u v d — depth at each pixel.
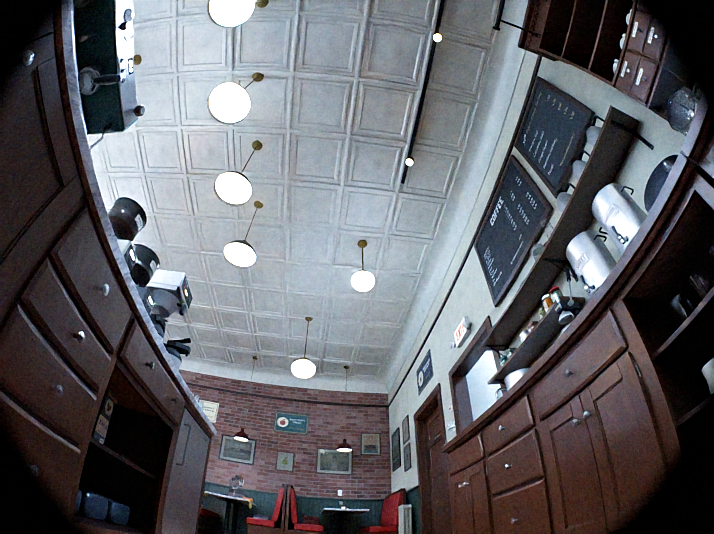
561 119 1.965
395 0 2.403
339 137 3.392
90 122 0.888
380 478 5.413
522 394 1.351
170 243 4.394
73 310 0.635
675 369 0.678
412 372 5.303
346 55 2.800
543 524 0.870
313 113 3.207
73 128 0.553
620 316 0.847
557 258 1.932
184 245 4.418
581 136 1.750
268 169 3.651
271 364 6.523
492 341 2.554
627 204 1.141
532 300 2.211
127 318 0.917
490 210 3.127
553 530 0.817
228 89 2.197
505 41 2.549
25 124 0.396
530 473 1.088
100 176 3.596
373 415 6.397
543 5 1.612
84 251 0.676
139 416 1.313
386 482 5.359
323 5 2.446
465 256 3.730
